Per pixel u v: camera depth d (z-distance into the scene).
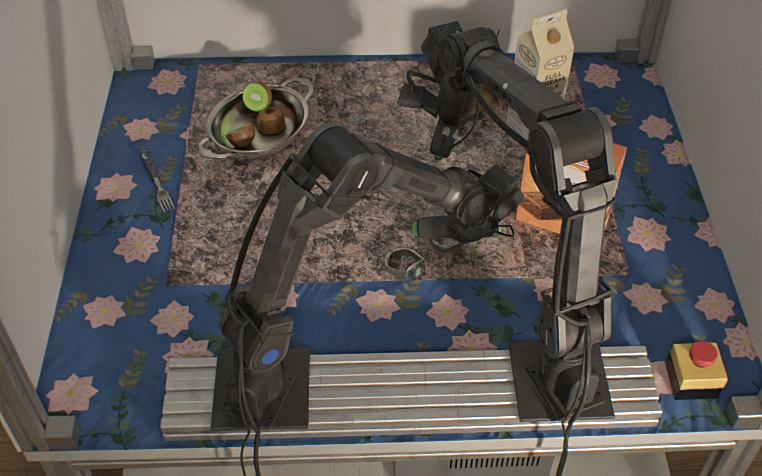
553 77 1.701
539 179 1.173
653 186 1.746
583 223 1.167
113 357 1.475
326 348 1.494
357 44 1.967
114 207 1.686
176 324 1.519
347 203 1.171
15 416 1.300
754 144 1.496
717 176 1.656
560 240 1.172
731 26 1.574
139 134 1.814
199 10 1.887
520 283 1.588
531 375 1.406
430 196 1.311
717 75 1.643
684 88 1.812
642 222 1.686
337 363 1.430
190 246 1.626
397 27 1.940
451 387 1.403
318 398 1.386
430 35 1.429
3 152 1.319
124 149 1.786
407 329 1.521
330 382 1.404
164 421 1.355
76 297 1.551
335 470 1.909
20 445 1.349
